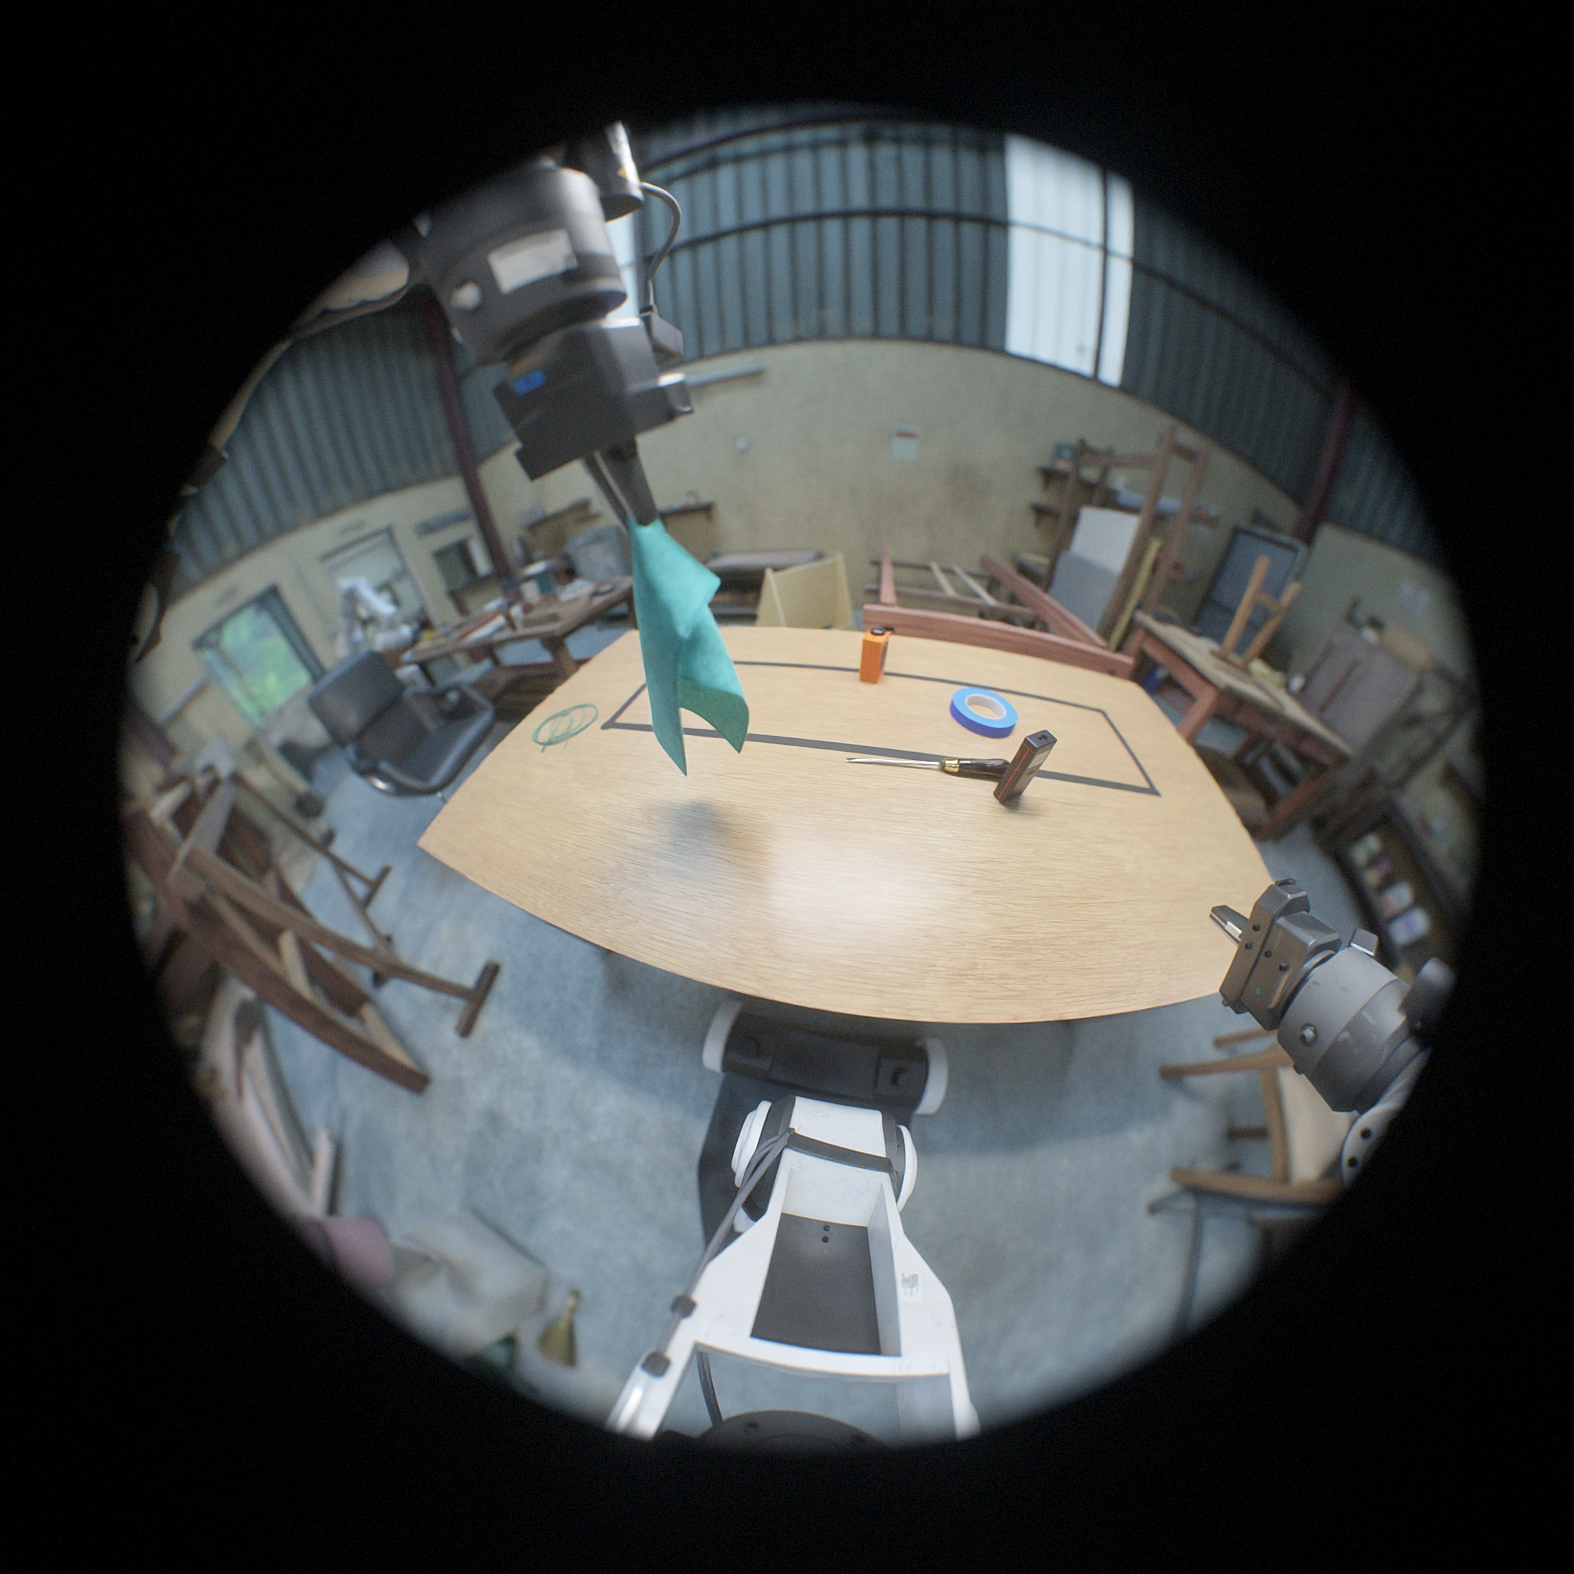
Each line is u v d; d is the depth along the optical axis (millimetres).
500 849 379
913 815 414
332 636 1223
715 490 2331
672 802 440
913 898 336
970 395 1359
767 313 1111
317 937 247
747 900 342
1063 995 242
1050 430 1351
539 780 478
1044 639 896
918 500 2124
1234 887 267
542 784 471
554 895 337
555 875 356
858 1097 527
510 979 803
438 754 917
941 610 2811
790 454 2021
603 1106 583
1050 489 1706
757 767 483
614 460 122
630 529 165
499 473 2063
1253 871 273
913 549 2454
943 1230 342
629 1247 291
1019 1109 549
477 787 471
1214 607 1576
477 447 1801
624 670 737
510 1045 648
